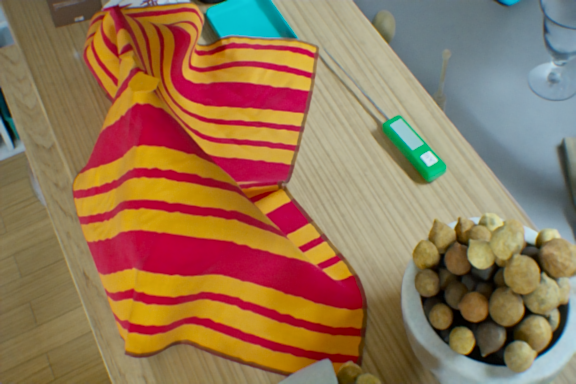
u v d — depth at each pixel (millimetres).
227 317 734
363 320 741
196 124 880
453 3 1332
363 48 949
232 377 716
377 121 882
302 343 730
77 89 933
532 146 1149
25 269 2097
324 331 736
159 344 710
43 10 1017
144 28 806
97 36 817
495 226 670
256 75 916
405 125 857
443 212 807
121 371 989
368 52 944
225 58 934
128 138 742
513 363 611
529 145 1150
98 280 1067
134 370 989
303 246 791
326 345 728
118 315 800
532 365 627
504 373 624
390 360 718
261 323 737
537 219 1076
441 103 1177
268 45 935
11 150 2314
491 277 651
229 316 734
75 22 998
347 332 734
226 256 706
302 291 740
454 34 1289
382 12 1258
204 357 728
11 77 1297
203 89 919
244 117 893
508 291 613
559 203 1089
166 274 695
